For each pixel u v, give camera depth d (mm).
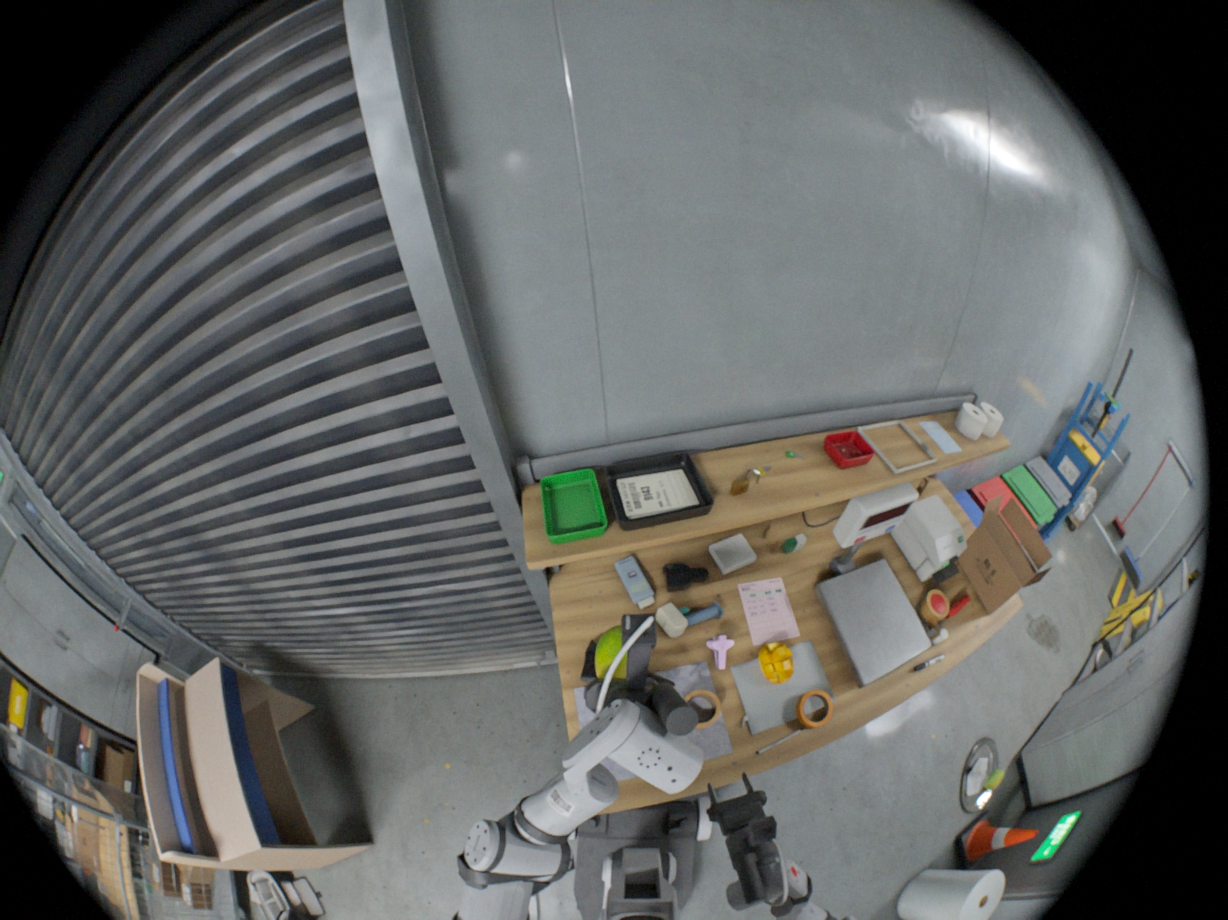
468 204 470
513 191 466
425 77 290
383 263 471
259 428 622
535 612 1335
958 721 1028
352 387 615
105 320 297
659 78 332
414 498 844
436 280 493
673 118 388
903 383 840
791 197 486
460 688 1700
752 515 723
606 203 499
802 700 744
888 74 217
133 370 411
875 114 309
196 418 555
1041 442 1323
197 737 787
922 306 647
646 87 345
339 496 808
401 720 1580
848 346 741
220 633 1307
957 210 422
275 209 347
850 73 252
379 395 644
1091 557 1092
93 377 355
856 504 754
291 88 206
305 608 1160
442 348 578
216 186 273
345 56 198
